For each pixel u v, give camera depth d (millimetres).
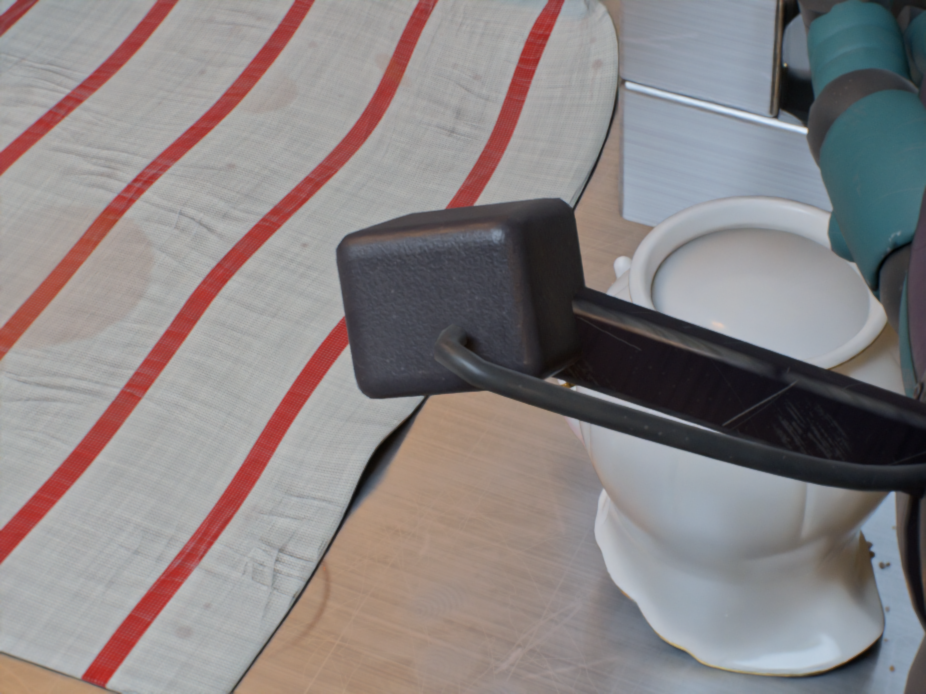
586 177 769
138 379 708
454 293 294
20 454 686
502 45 822
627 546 617
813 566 599
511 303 291
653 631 629
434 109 801
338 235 754
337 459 674
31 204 771
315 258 746
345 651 628
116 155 789
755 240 591
